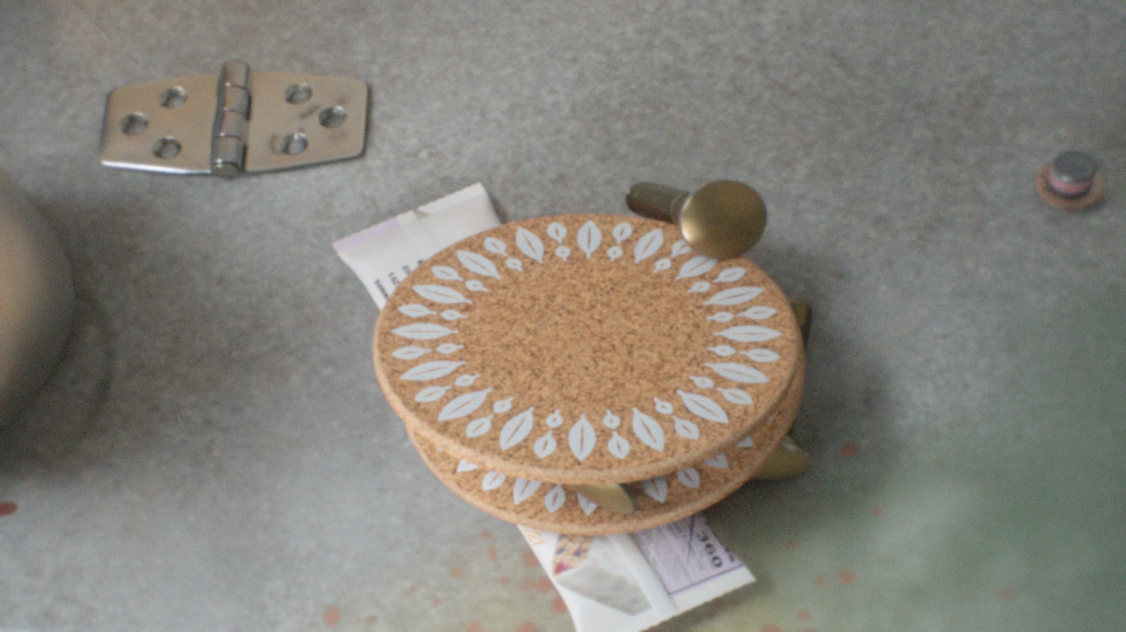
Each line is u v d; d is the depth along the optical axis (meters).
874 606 0.470
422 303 0.472
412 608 0.478
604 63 0.552
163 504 0.497
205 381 0.513
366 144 0.545
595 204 0.530
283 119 0.548
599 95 0.547
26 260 0.487
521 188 0.534
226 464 0.501
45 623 0.483
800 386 0.470
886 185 0.526
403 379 0.453
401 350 0.460
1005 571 0.470
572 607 0.463
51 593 0.487
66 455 0.505
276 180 0.542
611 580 0.463
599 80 0.550
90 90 0.561
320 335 0.517
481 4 0.566
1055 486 0.481
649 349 0.459
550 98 0.548
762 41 0.552
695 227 0.474
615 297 0.473
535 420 0.442
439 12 0.565
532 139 0.542
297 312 0.521
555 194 0.533
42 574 0.490
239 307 0.523
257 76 0.556
